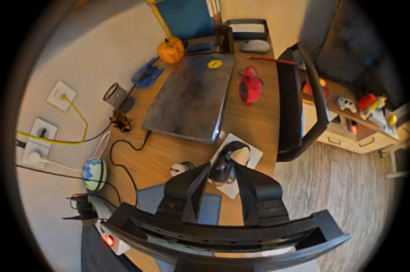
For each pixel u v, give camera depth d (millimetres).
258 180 70
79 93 227
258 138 192
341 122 476
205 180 115
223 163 119
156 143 250
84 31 149
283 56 261
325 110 108
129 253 151
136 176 230
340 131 462
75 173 248
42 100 113
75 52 160
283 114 205
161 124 238
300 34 354
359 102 276
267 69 255
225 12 422
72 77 186
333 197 492
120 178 241
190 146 223
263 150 181
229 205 161
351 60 187
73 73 184
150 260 139
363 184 372
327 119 103
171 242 56
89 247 159
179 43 314
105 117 352
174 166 164
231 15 431
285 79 228
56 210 149
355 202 361
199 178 91
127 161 256
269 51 289
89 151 305
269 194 57
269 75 244
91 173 203
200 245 53
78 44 155
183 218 56
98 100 305
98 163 231
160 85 348
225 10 409
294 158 152
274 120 196
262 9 331
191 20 383
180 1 288
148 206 192
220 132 218
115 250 126
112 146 298
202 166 117
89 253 148
